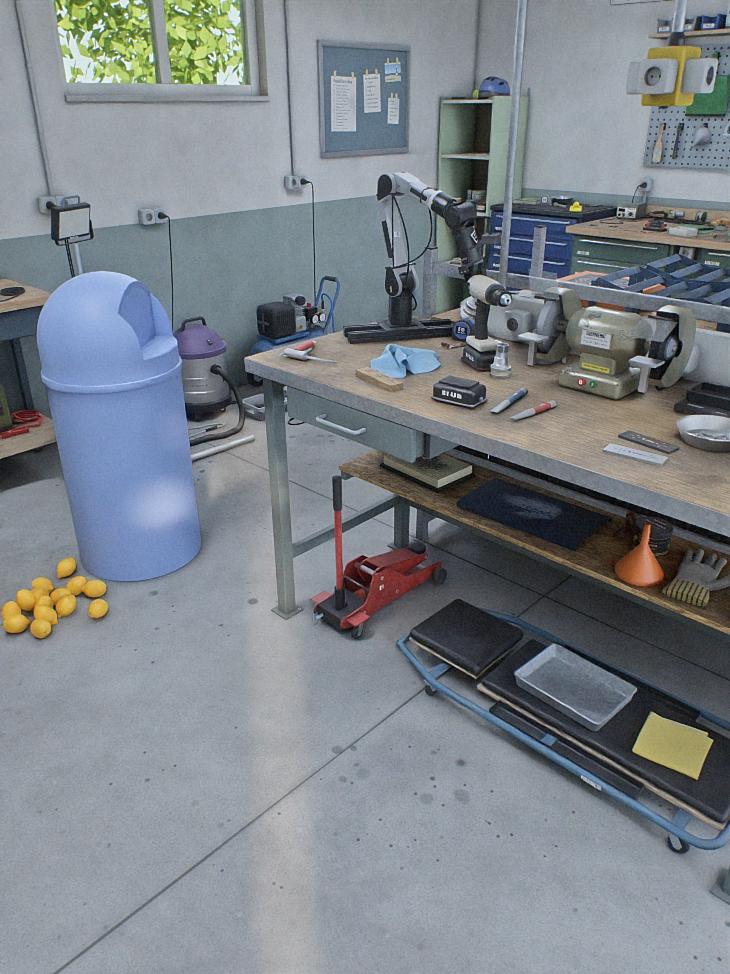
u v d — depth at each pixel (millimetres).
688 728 1933
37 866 1729
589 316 1847
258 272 4541
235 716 2150
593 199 5054
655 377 1846
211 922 1606
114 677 2302
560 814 1843
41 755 2027
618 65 4668
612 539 2134
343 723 2122
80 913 1627
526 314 2217
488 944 1559
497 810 1855
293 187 4476
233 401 4444
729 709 2157
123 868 1723
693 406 1744
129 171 3782
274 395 2226
